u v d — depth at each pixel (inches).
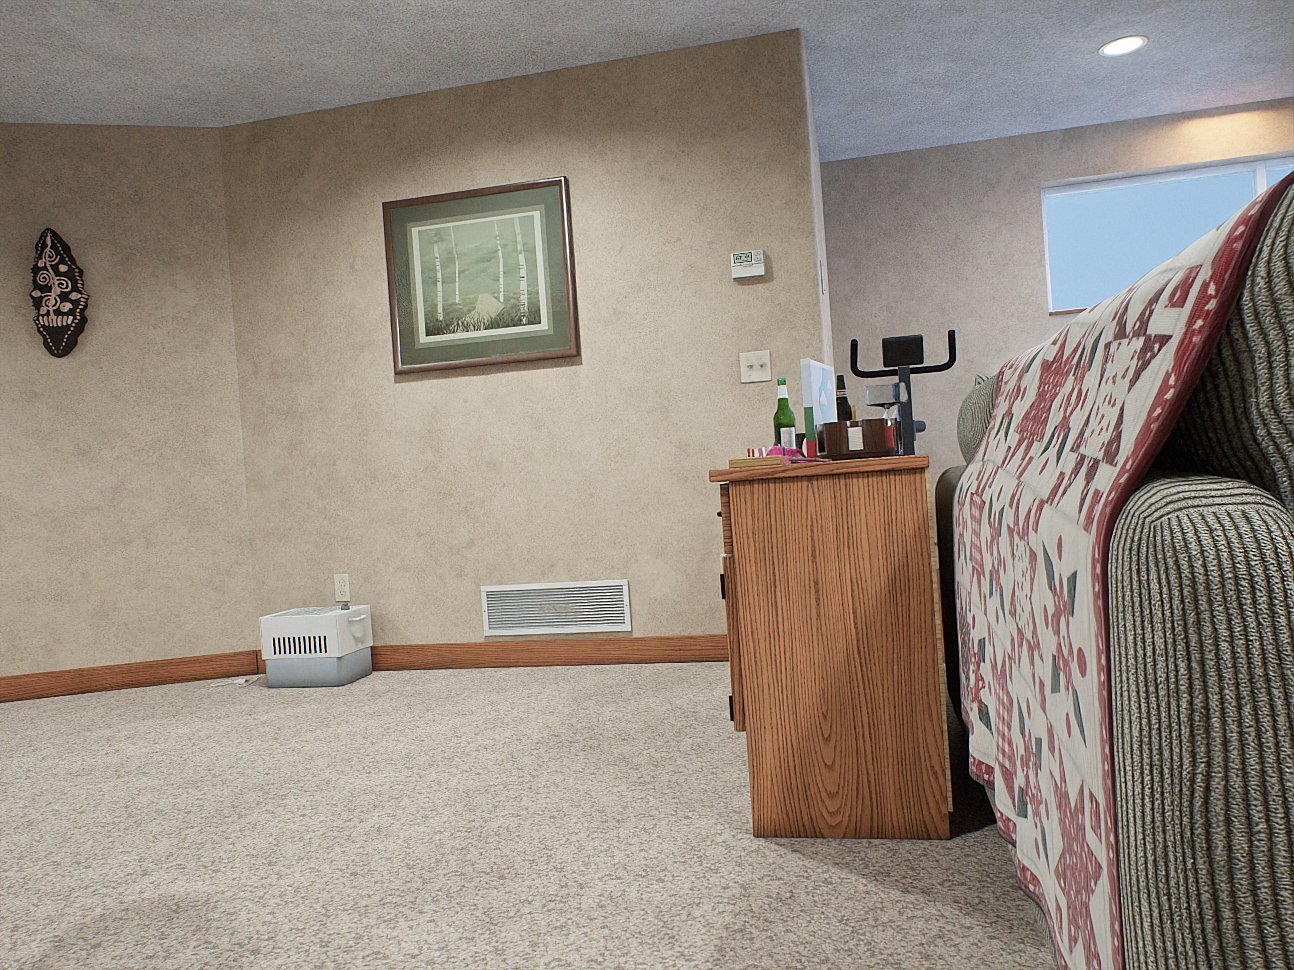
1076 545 30.57
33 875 75.04
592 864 69.43
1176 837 24.86
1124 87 168.86
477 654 149.76
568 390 146.10
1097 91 169.85
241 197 157.60
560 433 146.54
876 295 196.63
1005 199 190.76
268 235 156.68
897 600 69.65
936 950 53.82
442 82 147.09
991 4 134.31
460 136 148.98
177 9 120.33
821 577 70.81
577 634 146.68
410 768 97.27
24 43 126.14
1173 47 153.26
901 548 69.51
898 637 69.70
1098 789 29.59
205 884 70.79
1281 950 23.86
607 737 103.80
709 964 54.04
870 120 176.26
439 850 74.27
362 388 153.62
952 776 83.11
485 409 149.12
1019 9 136.42
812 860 67.39
